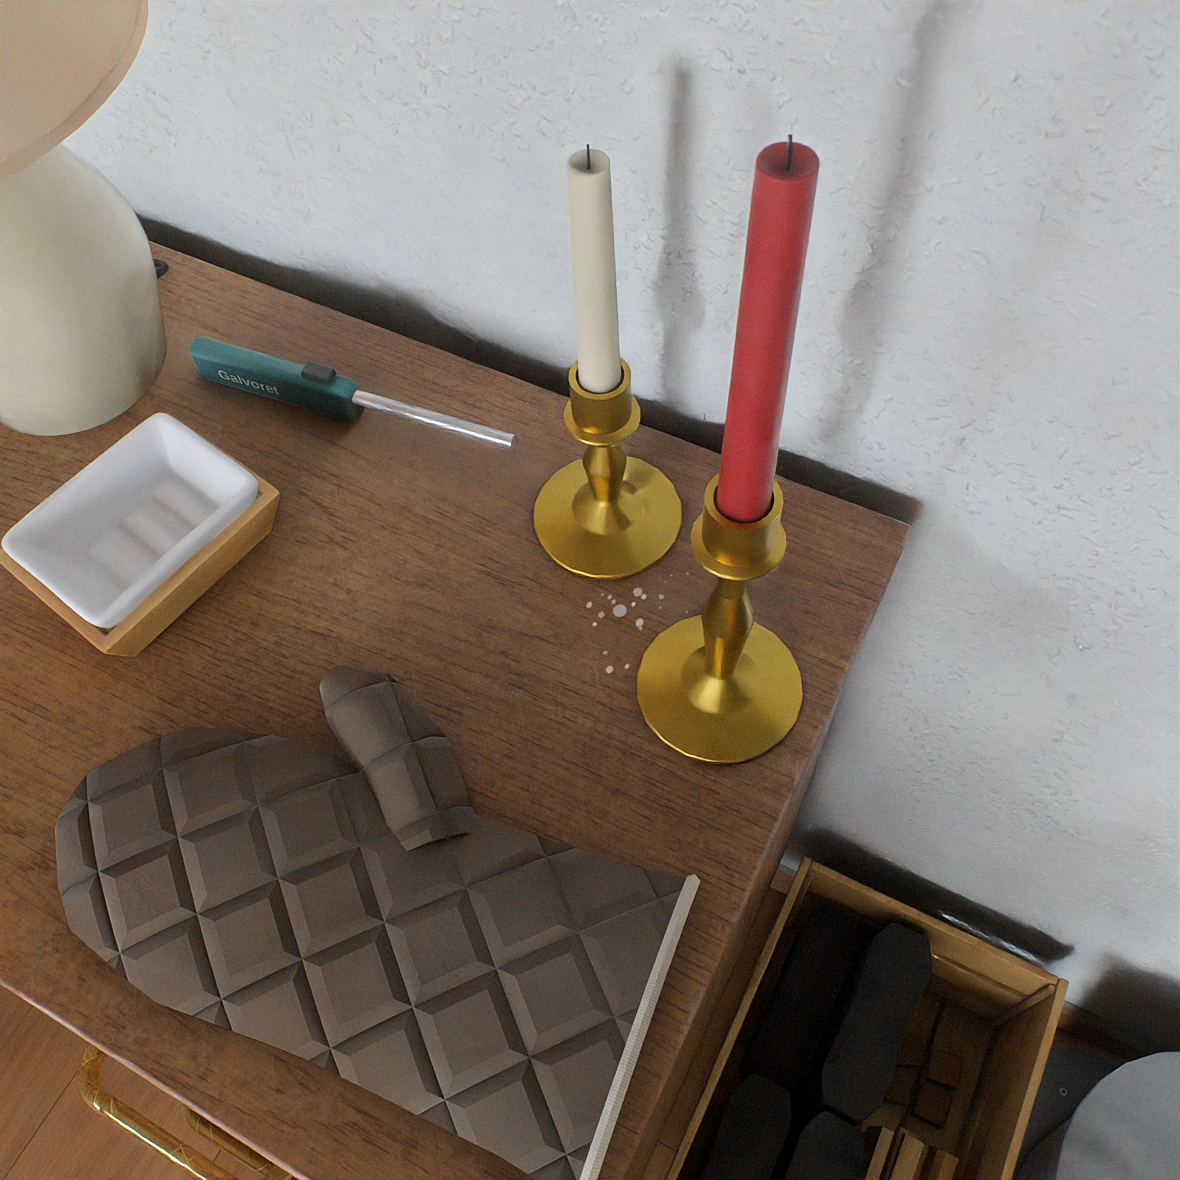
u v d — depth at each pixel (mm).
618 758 549
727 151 498
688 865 519
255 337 711
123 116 703
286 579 615
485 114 551
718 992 916
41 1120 1200
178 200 750
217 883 504
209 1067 485
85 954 514
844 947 1091
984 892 1030
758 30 443
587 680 572
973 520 618
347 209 667
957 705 785
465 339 717
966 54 410
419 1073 462
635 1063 453
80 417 657
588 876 501
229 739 550
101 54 484
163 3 600
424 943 484
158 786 531
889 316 529
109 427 679
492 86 534
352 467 652
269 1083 481
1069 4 379
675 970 495
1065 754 768
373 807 523
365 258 699
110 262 604
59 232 577
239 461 660
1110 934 969
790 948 1180
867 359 558
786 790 535
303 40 571
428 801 519
